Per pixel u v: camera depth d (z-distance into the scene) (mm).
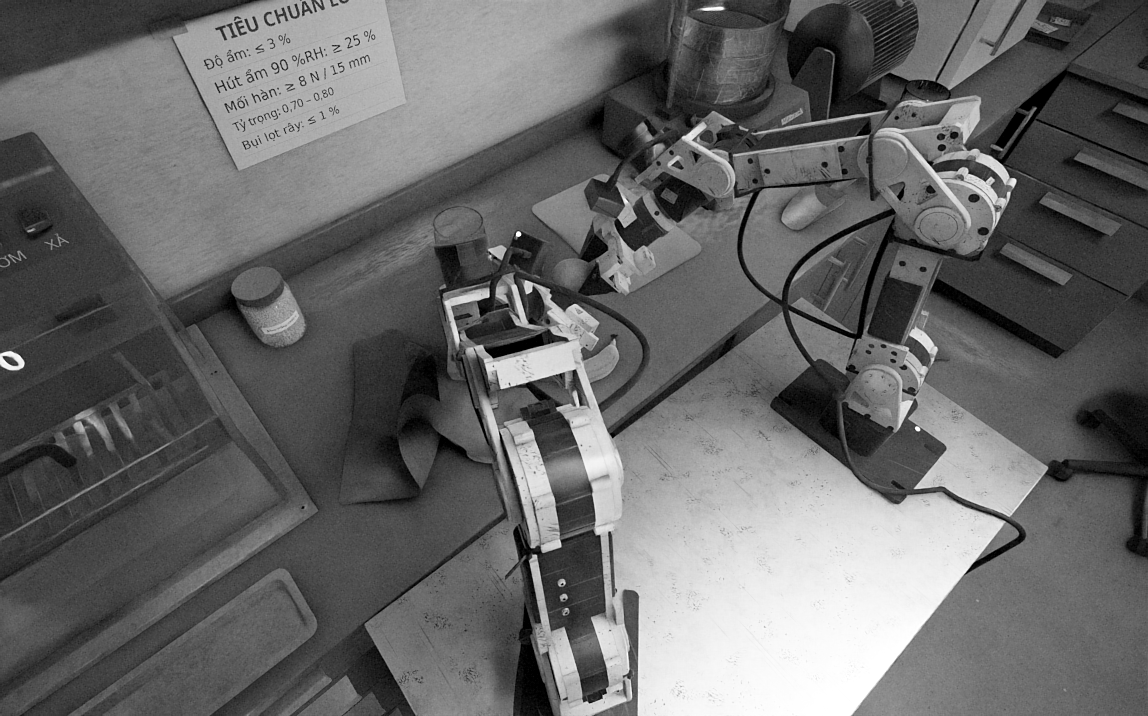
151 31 728
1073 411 1933
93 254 724
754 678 658
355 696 828
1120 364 2051
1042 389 1986
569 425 389
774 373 914
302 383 924
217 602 724
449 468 835
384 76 968
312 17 841
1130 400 1960
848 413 789
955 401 1956
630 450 831
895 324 663
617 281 767
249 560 756
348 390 916
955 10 1309
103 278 748
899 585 720
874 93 1411
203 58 783
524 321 605
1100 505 1735
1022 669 1472
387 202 1108
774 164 634
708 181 695
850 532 760
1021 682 1454
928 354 715
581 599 492
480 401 404
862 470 802
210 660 684
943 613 1552
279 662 684
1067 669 1472
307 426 877
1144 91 1479
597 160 1285
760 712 638
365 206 1094
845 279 1335
